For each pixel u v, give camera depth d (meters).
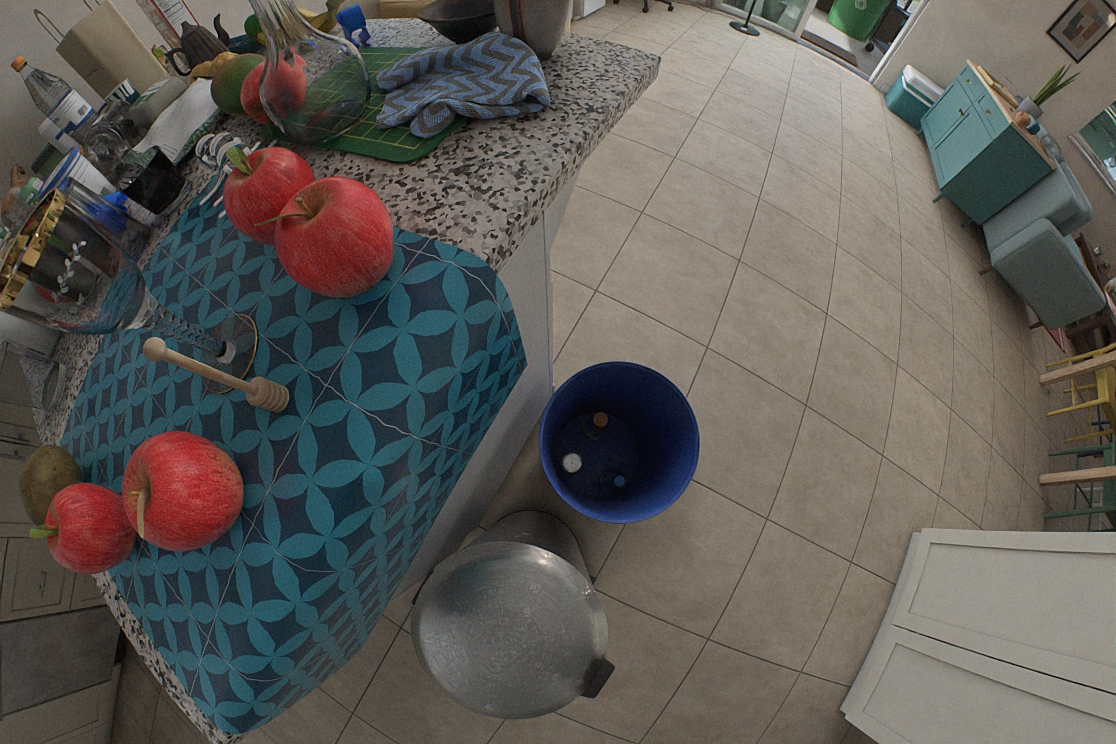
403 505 0.276
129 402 0.218
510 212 0.252
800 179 1.441
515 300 0.400
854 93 1.794
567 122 0.282
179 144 0.291
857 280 1.280
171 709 0.779
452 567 0.479
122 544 0.162
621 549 1.031
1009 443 1.044
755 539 1.022
